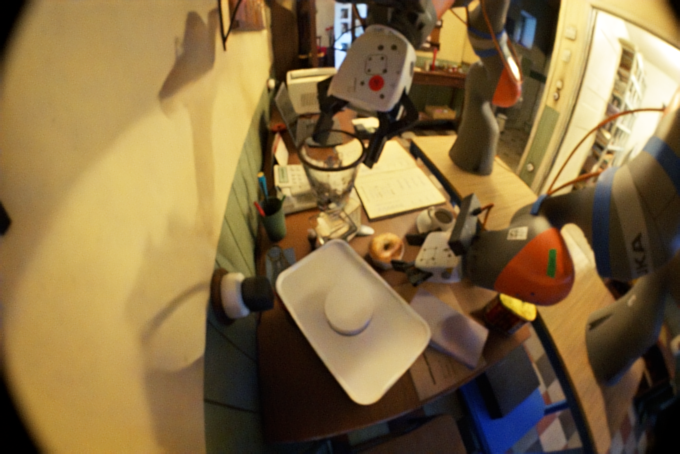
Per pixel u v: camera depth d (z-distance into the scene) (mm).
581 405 218
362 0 197
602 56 845
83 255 72
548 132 1544
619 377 182
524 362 713
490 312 408
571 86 1126
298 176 726
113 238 105
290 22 1485
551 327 384
